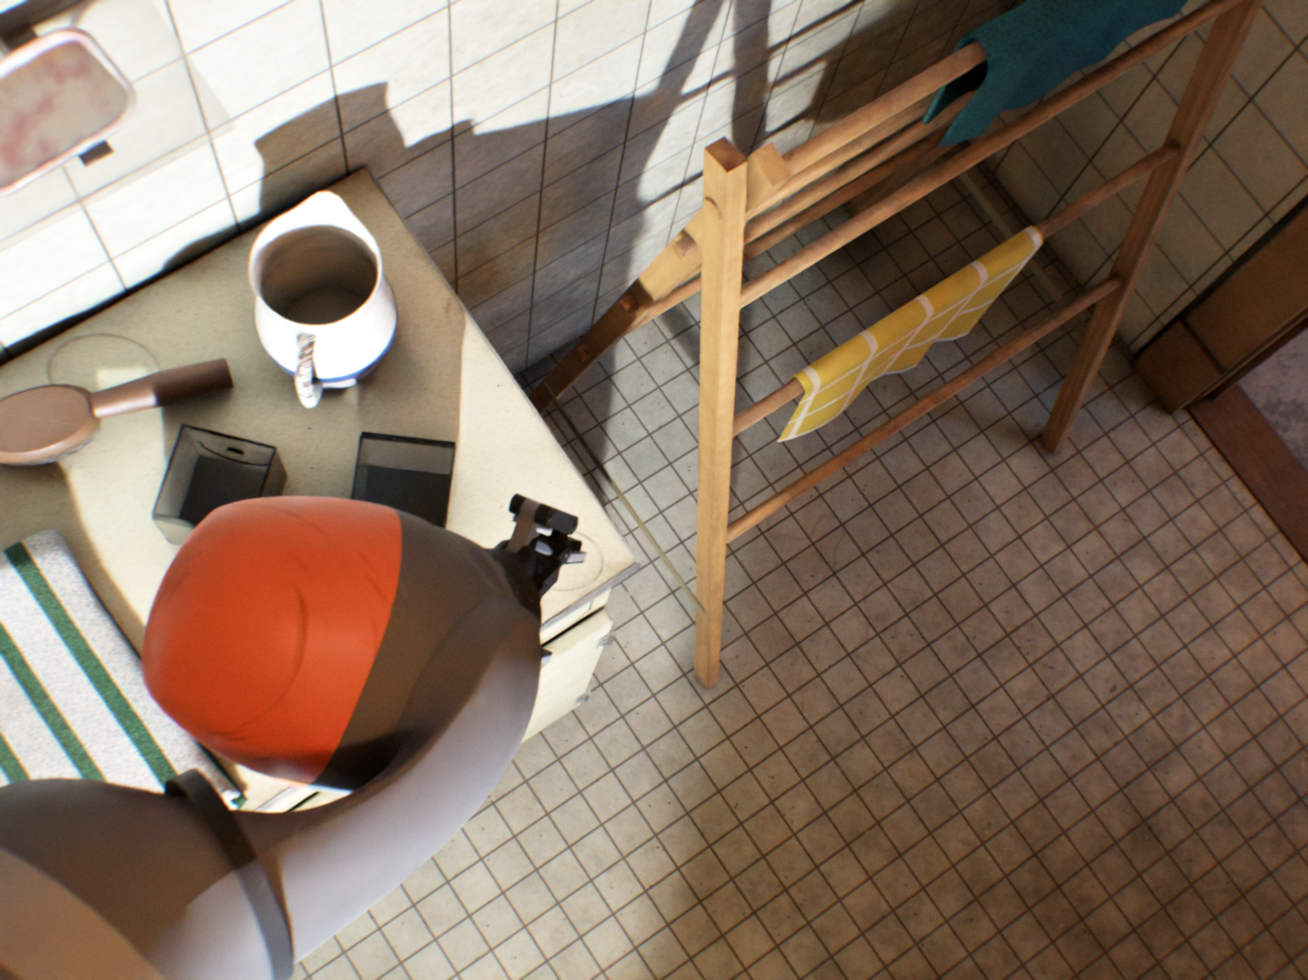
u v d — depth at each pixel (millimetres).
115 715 1250
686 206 2057
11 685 1250
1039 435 2292
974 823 2126
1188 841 2149
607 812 2080
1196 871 2139
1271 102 1824
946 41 2115
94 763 1240
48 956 562
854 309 2317
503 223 1741
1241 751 2192
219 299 1377
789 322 2300
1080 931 2100
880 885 2090
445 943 2013
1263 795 2177
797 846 2093
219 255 1389
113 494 1321
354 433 1357
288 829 627
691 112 1792
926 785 2133
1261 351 2164
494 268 1840
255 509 693
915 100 1247
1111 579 2242
